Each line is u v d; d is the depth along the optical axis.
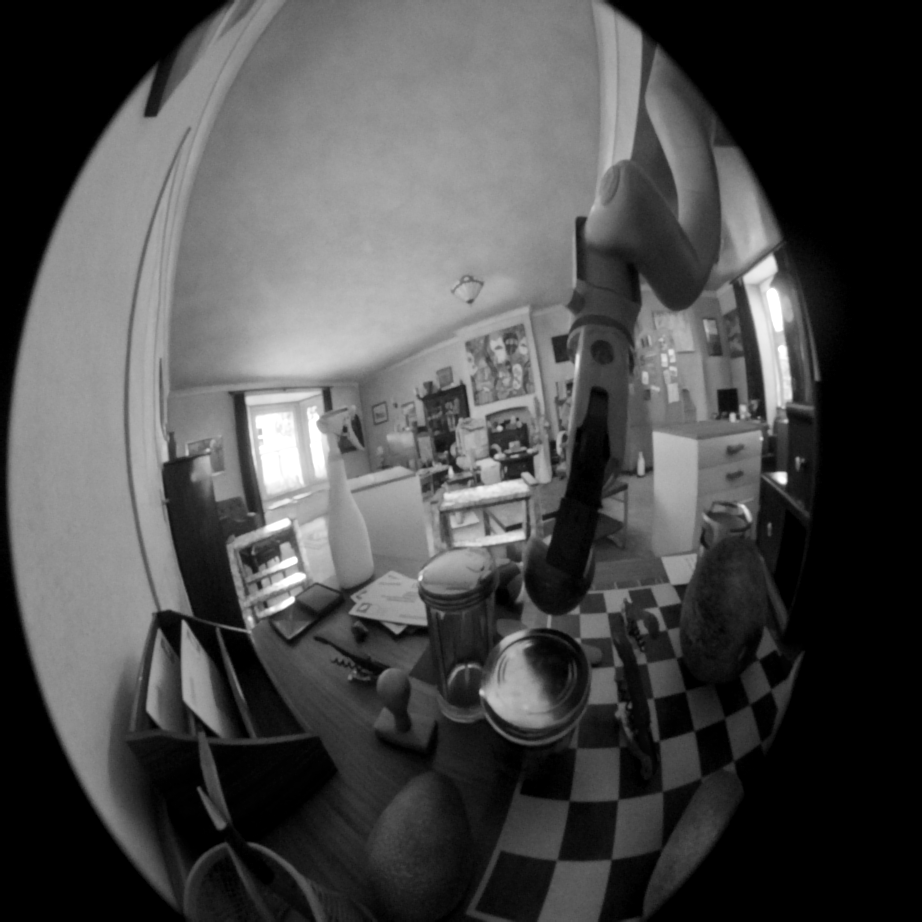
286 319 2.579
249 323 2.269
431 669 0.267
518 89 0.502
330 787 0.136
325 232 1.549
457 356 4.925
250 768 0.092
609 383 0.134
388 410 6.178
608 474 0.160
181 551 0.971
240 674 0.252
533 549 0.176
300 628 0.376
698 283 0.077
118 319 0.143
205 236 0.918
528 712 0.111
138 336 0.332
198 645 0.188
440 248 2.125
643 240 0.096
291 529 1.182
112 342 0.133
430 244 2.043
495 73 0.437
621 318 0.140
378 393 6.274
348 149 0.895
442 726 0.192
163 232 0.387
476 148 0.995
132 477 0.263
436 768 0.152
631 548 1.421
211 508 1.189
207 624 0.229
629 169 0.066
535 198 1.395
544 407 4.070
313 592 0.473
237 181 0.724
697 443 0.642
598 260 0.149
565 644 0.147
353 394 6.421
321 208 1.294
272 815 0.089
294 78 0.329
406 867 0.051
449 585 0.178
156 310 0.647
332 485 0.492
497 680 0.143
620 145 0.482
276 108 0.442
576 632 0.241
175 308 1.276
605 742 0.109
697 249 0.066
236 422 3.569
